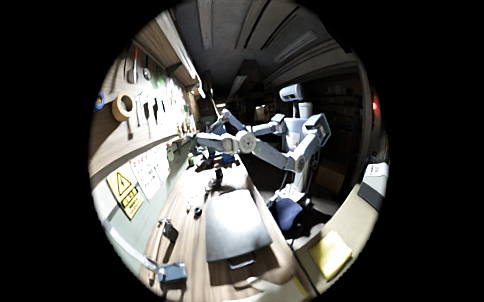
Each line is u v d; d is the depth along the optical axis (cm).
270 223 28.0
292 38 77.0
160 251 17.8
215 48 105.7
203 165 81.6
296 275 10.4
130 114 19.8
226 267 16.7
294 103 63.0
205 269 15.8
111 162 13.8
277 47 110.2
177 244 22.3
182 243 23.0
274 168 215.4
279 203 59.2
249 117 636.5
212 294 9.0
